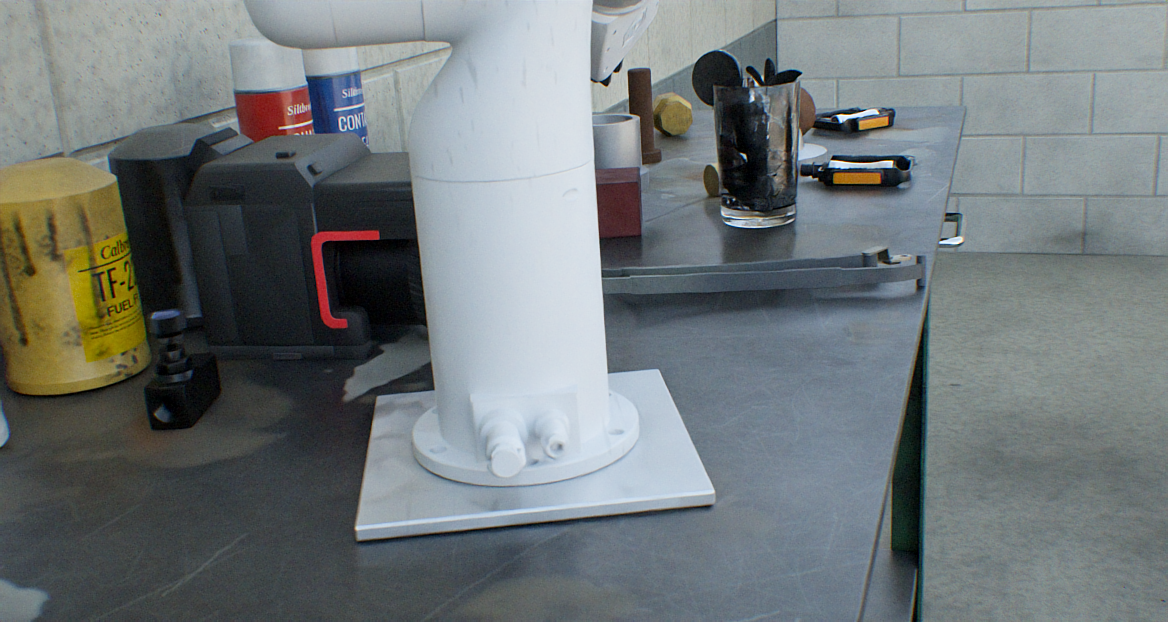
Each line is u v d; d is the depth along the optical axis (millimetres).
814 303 903
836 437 673
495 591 542
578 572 553
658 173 1399
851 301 901
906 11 3977
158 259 927
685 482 613
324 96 1171
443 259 612
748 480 630
